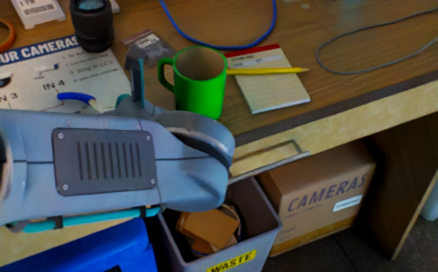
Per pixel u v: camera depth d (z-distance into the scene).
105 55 0.999
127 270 1.217
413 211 1.508
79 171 0.395
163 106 0.929
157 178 0.458
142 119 0.457
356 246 1.710
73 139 0.395
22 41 1.011
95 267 1.154
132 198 0.432
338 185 1.530
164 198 0.461
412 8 1.133
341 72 1.000
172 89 0.920
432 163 1.383
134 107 0.633
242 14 1.096
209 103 0.873
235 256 1.395
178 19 1.076
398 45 1.059
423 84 1.032
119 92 0.943
